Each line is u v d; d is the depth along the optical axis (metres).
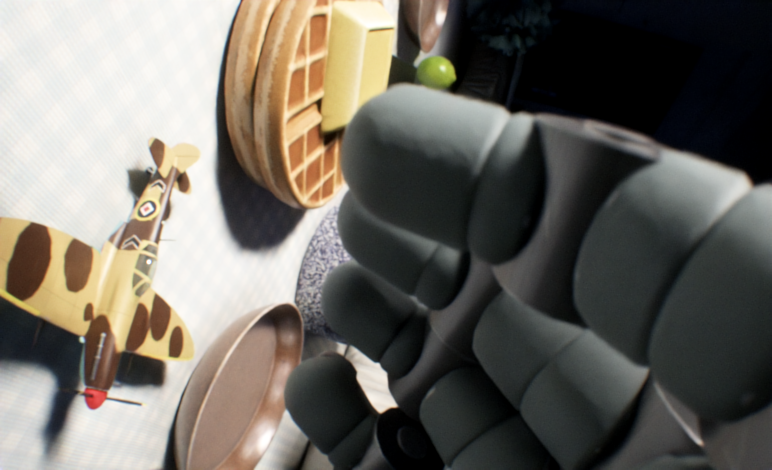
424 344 0.075
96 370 0.151
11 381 0.150
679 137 3.721
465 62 1.206
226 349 0.277
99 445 0.203
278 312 0.373
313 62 0.243
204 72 0.217
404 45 0.551
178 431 0.264
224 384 0.324
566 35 3.385
